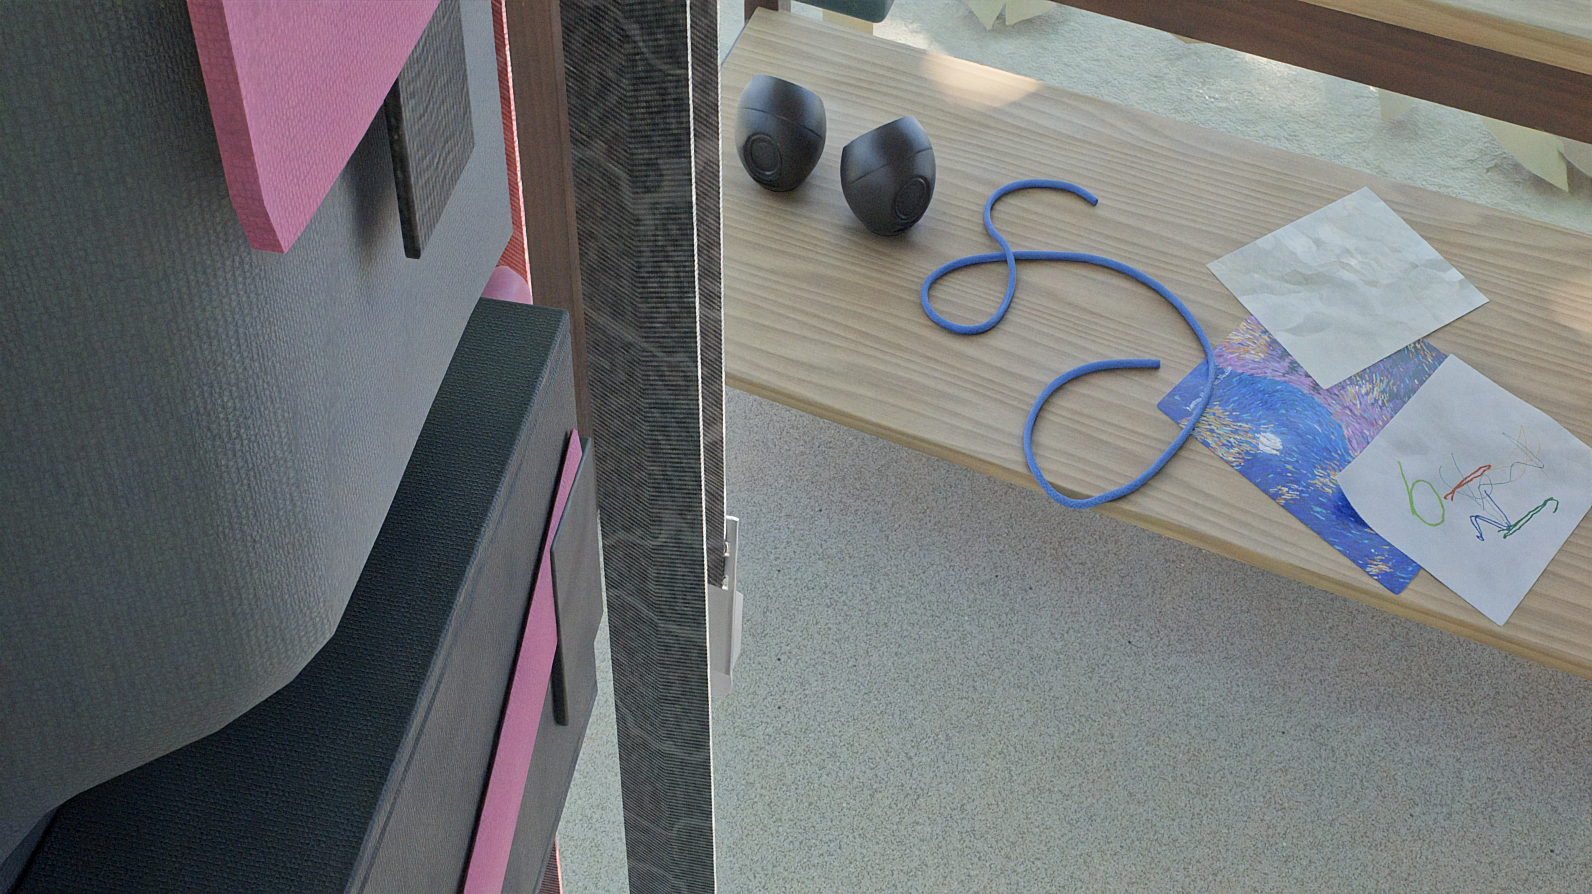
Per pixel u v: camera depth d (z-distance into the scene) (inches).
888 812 72.23
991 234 81.77
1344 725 75.62
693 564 27.53
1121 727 75.28
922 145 79.75
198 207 7.40
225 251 7.58
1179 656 77.86
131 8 6.81
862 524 82.55
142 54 6.93
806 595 79.65
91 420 7.71
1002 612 79.27
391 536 11.16
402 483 11.49
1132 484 71.46
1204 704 76.18
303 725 10.12
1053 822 72.10
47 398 7.59
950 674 76.92
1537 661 67.23
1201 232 82.67
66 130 6.96
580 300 75.15
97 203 7.16
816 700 75.84
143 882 9.39
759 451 85.50
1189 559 81.59
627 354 25.56
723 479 27.94
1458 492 71.84
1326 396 75.54
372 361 9.10
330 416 8.66
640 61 22.52
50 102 6.88
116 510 7.99
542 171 70.94
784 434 86.29
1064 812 72.42
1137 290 79.85
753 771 73.39
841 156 81.29
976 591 80.04
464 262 10.53
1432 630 79.16
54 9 6.68
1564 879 70.89
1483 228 83.34
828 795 72.70
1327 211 83.88
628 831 32.43
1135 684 76.80
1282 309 79.15
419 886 10.58
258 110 6.85
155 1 6.86
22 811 8.94
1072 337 77.68
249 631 8.62
